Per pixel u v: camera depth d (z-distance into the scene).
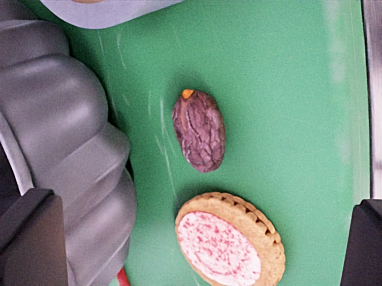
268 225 0.261
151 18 0.251
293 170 0.239
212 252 0.285
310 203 0.241
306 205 0.244
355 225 0.103
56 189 0.227
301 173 0.237
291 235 0.259
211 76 0.244
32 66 0.238
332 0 0.189
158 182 0.309
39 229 0.089
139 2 0.191
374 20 0.246
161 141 0.289
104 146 0.260
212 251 0.284
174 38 0.248
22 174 0.208
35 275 0.086
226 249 0.276
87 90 0.253
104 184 0.255
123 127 0.305
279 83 0.221
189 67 0.250
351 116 0.214
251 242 0.262
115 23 0.204
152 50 0.261
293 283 0.275
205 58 0.241
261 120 0.237
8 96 0.215
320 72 0.206
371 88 0.253
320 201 0.237
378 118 0.267
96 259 0.258
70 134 0.239
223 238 0.273
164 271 0.352
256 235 0.258
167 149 0.289
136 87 0.282
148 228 0.339
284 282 0.279
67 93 0.241
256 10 0.211
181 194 0.300
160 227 0.330
